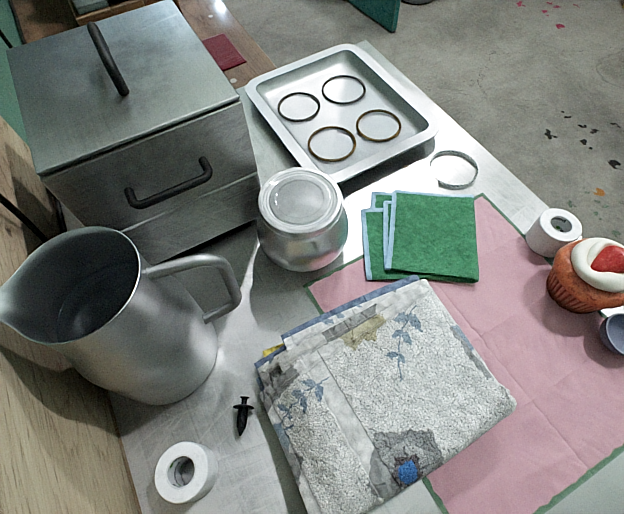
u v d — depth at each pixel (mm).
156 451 355
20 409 252
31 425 254
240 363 393
